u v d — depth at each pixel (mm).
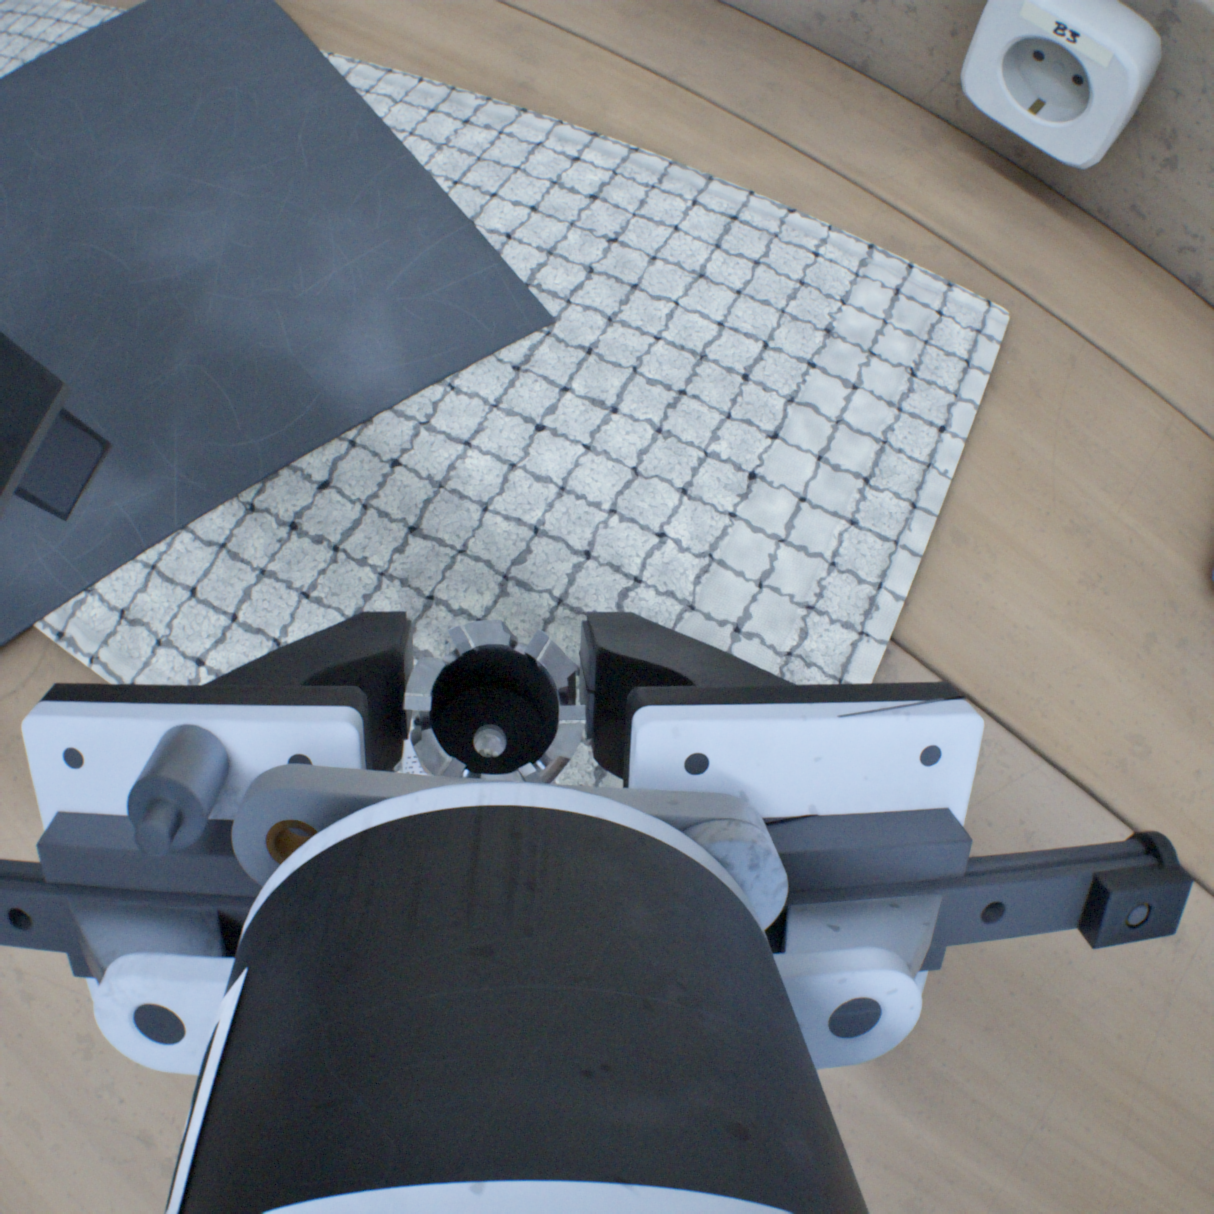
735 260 391
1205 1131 281
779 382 370
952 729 122
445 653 307
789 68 451
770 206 404
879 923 113
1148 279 419
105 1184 253
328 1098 57
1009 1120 283
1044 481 370
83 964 112
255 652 318
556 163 405
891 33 421
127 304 363
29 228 377
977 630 344
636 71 441
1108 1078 288
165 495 333
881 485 357
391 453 347
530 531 340
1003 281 407
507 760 206
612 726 173
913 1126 281
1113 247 424
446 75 432
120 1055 270
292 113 408
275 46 428
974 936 122
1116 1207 271
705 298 382
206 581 325
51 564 320
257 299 366
